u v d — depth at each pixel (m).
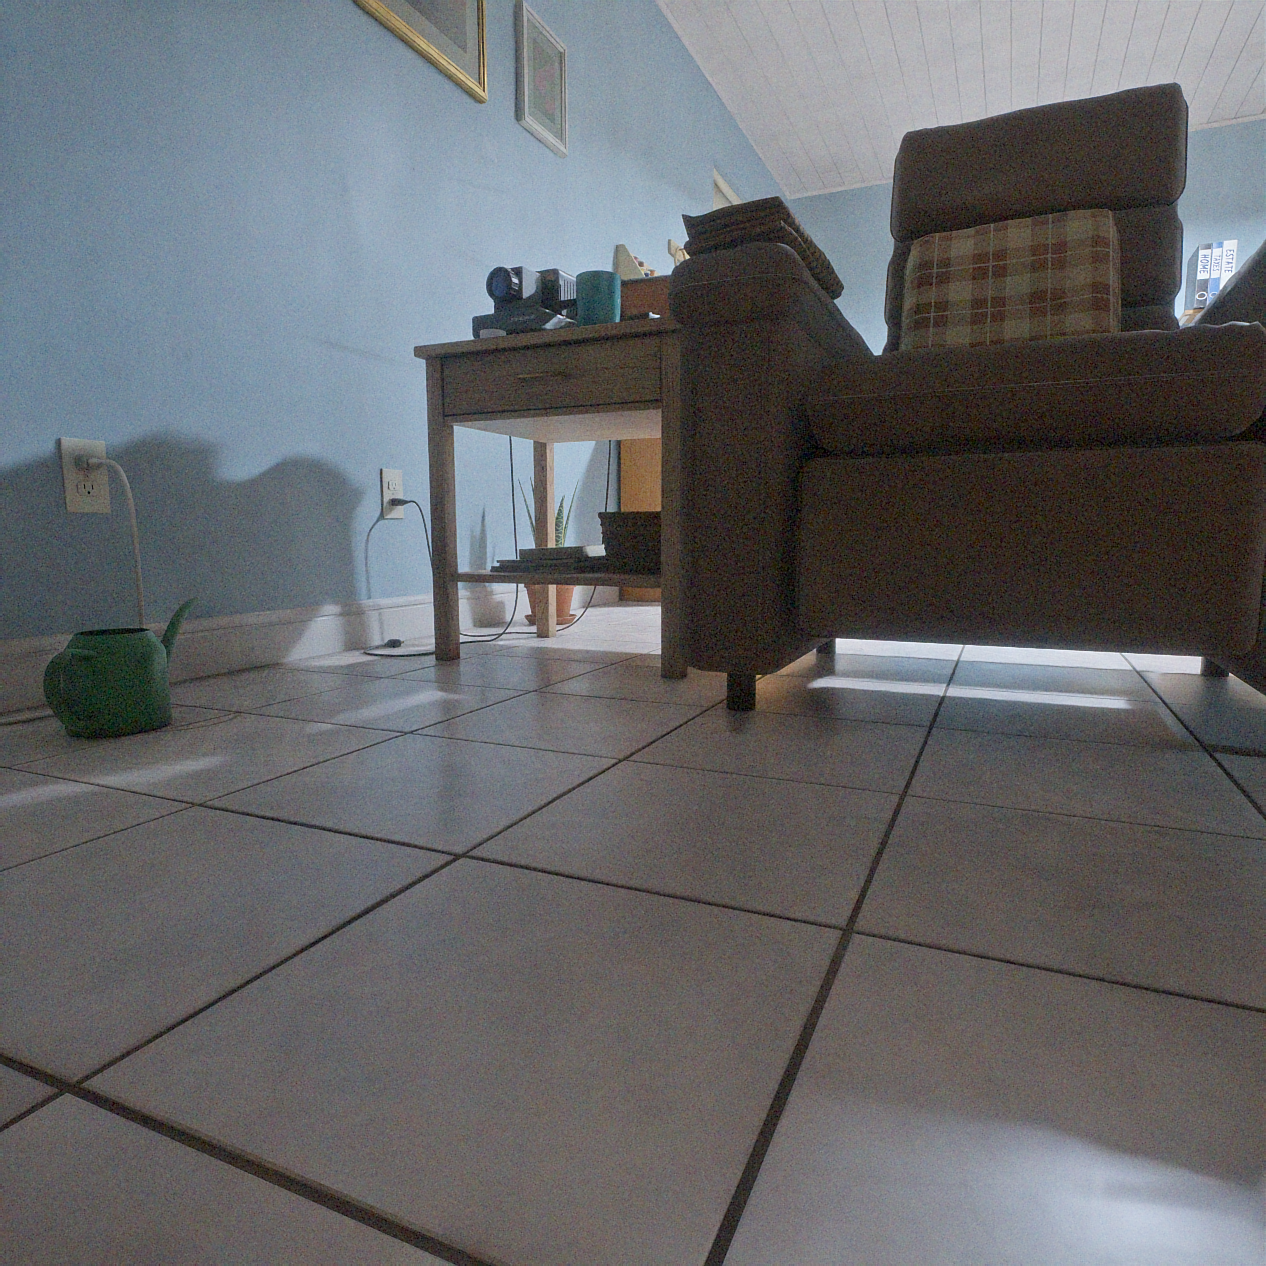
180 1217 0.319
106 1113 0.376
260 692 1.359
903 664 1.625
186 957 0.513
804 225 5.036
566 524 2.362
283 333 1.650
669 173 3.370
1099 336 0.930
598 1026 0.440
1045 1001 0.463
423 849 0.691
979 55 3.561
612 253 2.942
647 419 1.564
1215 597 0.883
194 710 1.223
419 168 1.992
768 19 3.305
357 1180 0.336
